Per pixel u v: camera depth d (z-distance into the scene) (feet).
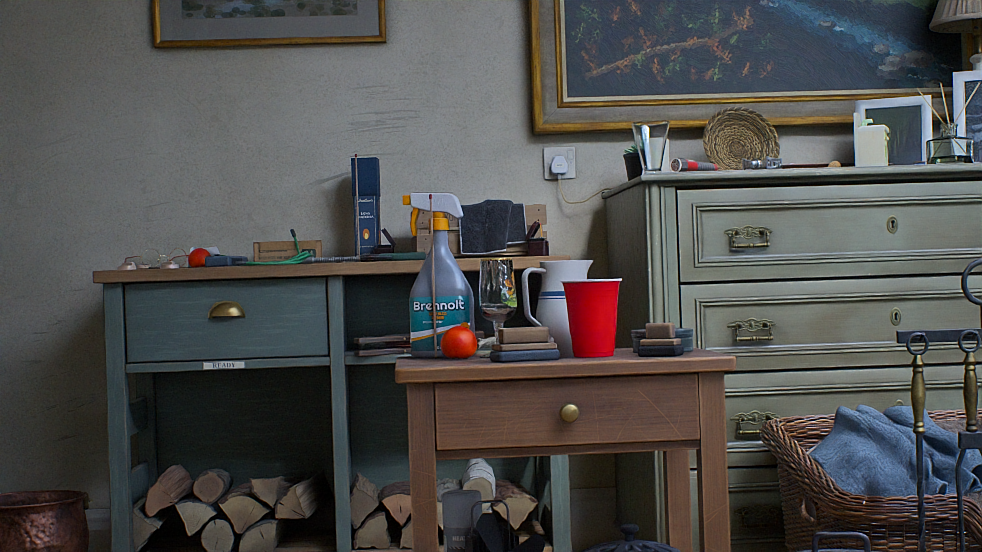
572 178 13.032
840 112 13.047
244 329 11.462
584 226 13.036
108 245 12.791
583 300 7.222
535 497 12.875
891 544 8.591
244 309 11.463
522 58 13.014
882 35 13.140
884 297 10.826
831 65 13.111
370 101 12.933
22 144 12.754
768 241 10.748
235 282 11.460
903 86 13.148
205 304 11.445
